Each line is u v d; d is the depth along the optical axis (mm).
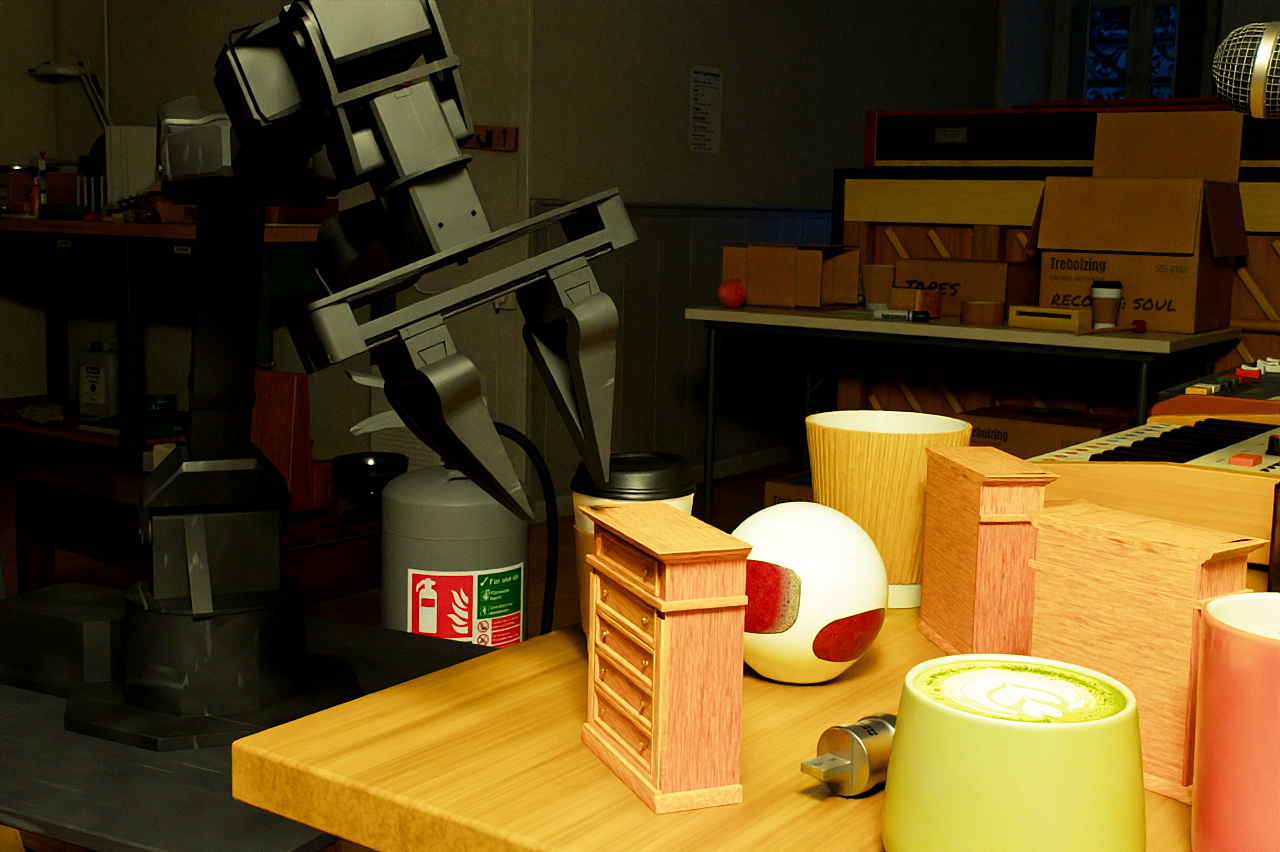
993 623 791
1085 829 510
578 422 646
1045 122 3761
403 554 1987
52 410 5202
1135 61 7405
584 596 786
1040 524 677
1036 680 564
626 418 5055
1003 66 7371
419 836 608
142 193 5138
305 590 2260
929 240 4051
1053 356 3860
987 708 531
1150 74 7395
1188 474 1063
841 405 4184
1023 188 3830
